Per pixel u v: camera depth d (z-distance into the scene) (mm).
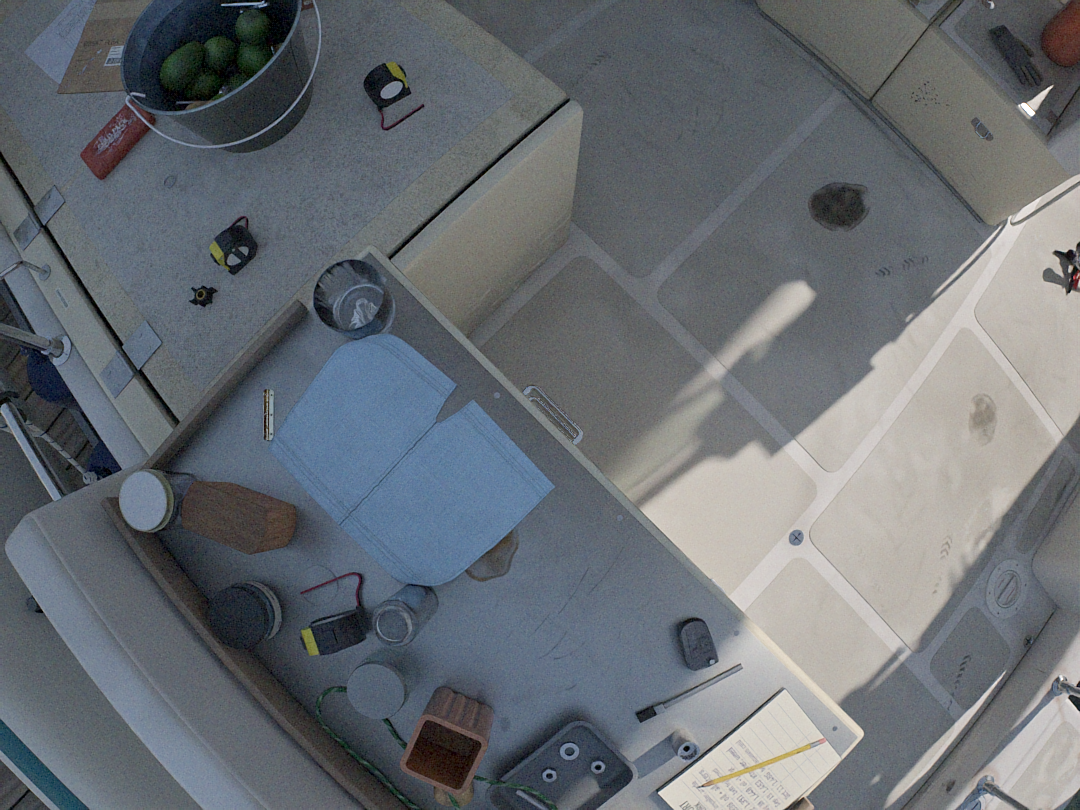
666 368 1706
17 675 899
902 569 1635
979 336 1725
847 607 1622
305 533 805
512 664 784
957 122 1561
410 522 805
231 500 710
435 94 1099
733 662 784
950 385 1703
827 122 1809
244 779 588
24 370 1703
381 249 1061
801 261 1748
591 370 1705
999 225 1776
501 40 1838
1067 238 1774
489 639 789
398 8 1127
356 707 704
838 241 1757
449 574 793
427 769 680
